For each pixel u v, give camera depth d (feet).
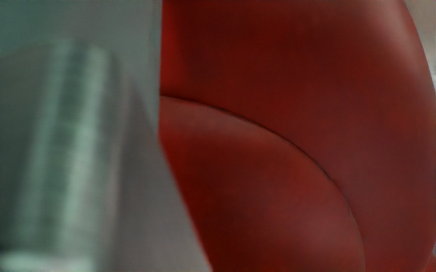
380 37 0.354
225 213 0.328
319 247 0.349
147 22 0.170
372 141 0.359
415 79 0.369
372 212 0.371
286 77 0.335
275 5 0.329
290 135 0.339
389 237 0.385
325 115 0.345
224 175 0.324
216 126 0.323
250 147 0.327
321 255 0.351
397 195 0.377
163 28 0.320
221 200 0.326
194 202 0.324
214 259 0.334
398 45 0.363
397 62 0.360
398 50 0.362
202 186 0.323
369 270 0.387
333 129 0.348
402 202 0.380
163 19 0.319
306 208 0.341
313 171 0.342
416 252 0.403
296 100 0.338
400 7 0.391
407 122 0.366
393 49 0.359
